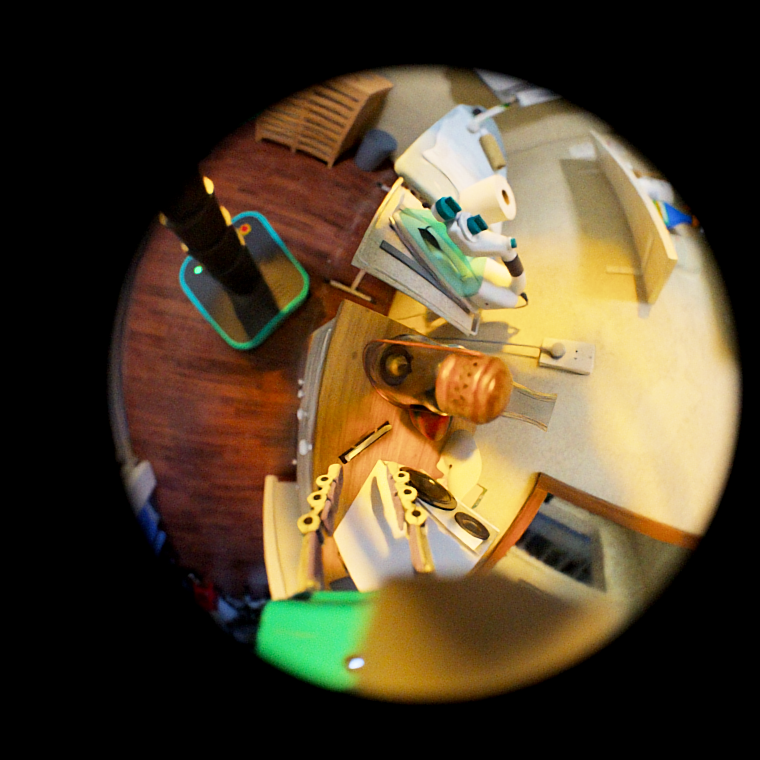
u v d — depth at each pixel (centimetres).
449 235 19.1
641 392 18.9
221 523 46.2
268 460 75.9
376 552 16.8
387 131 36.8
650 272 12.4
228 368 54.0
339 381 19.4
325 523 7.9
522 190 41.0
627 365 21.9
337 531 22.3
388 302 108.1
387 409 25.4
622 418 21.8
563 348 30.2
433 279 29.2
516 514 34.8
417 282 27.8
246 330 44.8
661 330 14.6
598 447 24.8
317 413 18.4
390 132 37.8
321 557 5.9
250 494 66.4
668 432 12.4
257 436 70.1
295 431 86.9
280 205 43.7
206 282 26.3
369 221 81.4
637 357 20.0
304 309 76.1
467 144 20.2
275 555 35.0
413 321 83.7
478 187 21.0
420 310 80.8
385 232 20.9
